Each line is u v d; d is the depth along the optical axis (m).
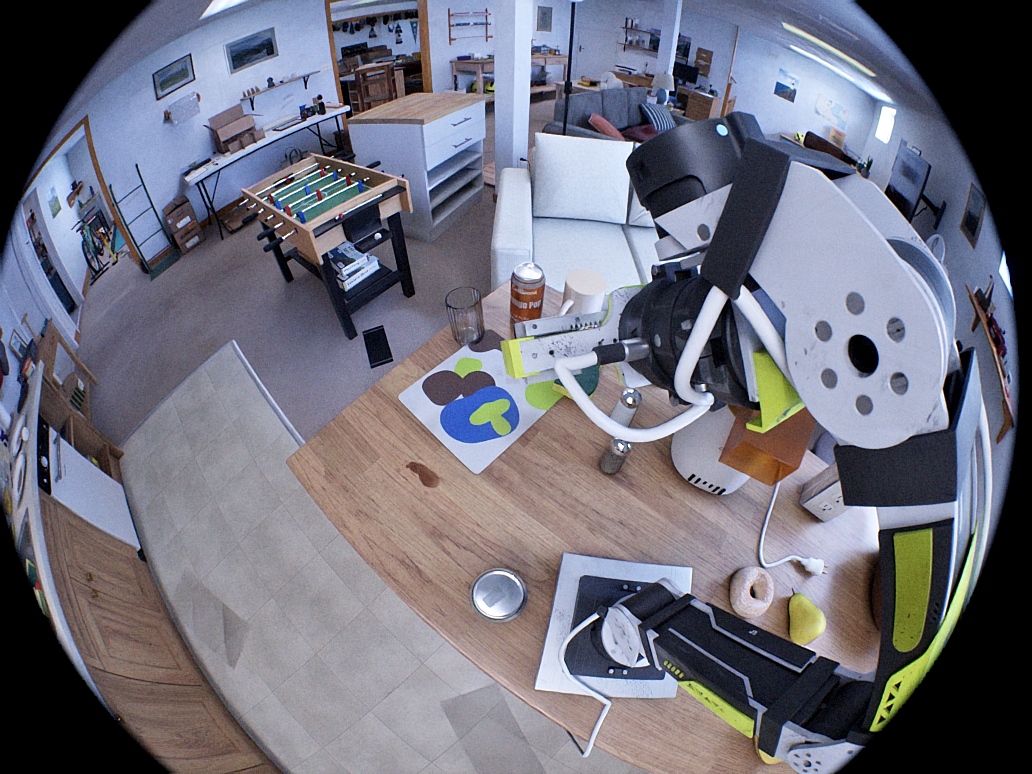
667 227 0.126
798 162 0.068
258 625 1.105
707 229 0.109
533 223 1.945
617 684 0.376
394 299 2.209
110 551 0.842
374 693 1.005
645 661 0.333
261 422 1.687
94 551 0.720
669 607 0.292
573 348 0.215
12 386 0.697
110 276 2.790
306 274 2.400
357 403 0.659
